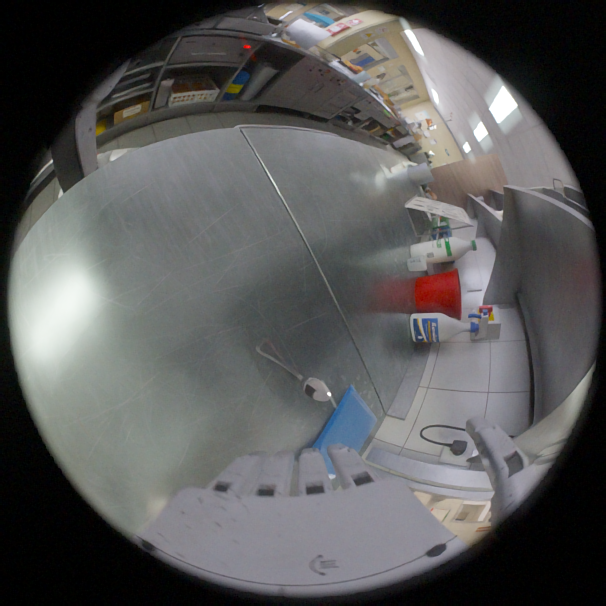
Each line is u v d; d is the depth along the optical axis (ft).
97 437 0.203
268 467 0.232
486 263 2.304
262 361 0.712
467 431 0.222
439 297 1.717
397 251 1.707
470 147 9.035
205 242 0.592
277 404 0.735
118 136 1.379
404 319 1.699
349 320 1.088
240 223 0.684
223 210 0.636
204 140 0.550
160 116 1.909
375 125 8.392
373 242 1.369
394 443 1.149
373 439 1.291
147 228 0.447
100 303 0.333
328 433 0.890
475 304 1.857
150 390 0.420
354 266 1.161
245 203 0.699
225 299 0.635
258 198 0.740
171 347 0.495
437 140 14.970
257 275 0.726
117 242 0.373
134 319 0.418
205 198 0.585
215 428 0.545
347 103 4.770
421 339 1.761
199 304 0.572
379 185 1.655
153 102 1.337
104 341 0.333
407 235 2.030
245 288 0.689
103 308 0.341
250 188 0.714
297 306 0.845
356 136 8.396
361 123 7.269
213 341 0.594
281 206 0.820
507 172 4.310
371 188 1.500
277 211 0.803
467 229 3.899
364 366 1.201
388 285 1.481
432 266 2.411
